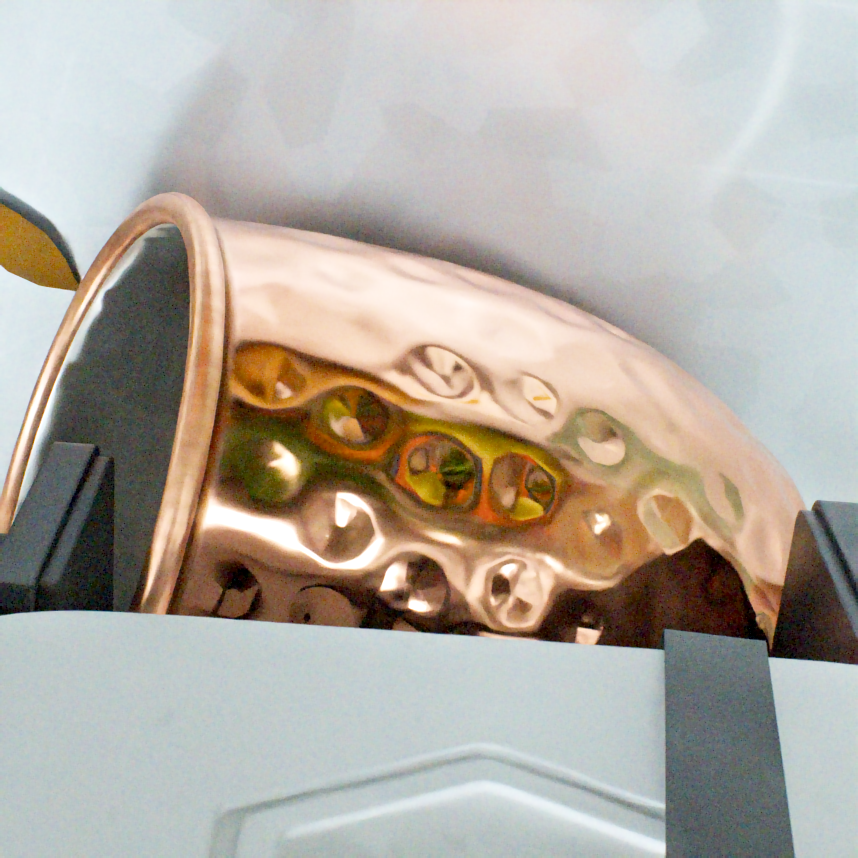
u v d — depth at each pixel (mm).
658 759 133
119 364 259
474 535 200
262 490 193
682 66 242
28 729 131
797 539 214
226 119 252
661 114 246
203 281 199
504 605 201
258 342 200
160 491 271
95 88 250
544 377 214
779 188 252
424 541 198
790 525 233
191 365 193
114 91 250
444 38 242
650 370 230
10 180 261
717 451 226
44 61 248
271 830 120
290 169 257
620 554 209
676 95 244
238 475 192
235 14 242
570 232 260
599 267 263
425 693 139
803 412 277
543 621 203
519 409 209
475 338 213
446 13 239
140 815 121
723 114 246
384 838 122
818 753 136
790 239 257
